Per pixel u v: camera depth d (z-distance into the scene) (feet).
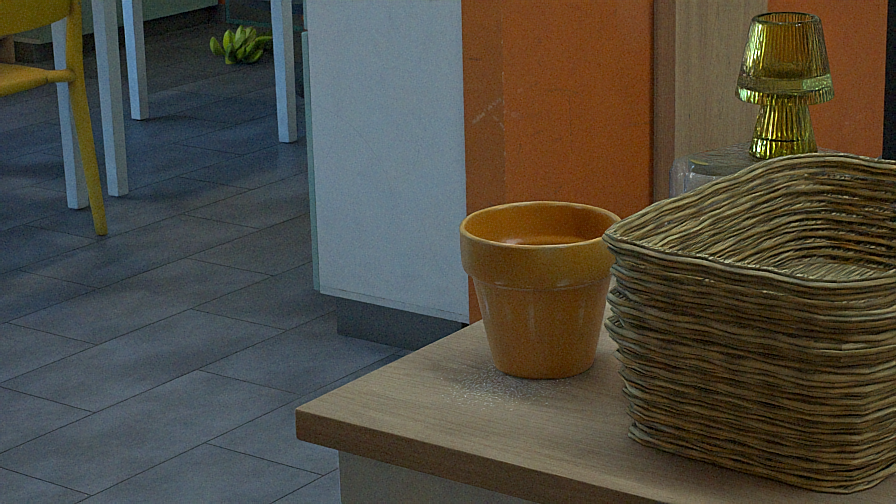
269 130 21.055
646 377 5.051
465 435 5.266
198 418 13.097
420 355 5.878
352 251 14.356
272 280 15.965
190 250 16.840
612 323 5.103
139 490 11.983
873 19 17.749
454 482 5.300
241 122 21.455
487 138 13.323
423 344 14.176
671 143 14.762
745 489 4.881
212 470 12.249
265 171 19.372
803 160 5.756
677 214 5.353
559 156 13.830
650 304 4.961
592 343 5.669
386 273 14.216
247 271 16.218
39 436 12.866
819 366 4.719
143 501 11.824
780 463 4.886
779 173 5.732
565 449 5.156
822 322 4.666
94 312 15.298
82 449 12.633
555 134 13.745
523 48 13.265
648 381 5.047
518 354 5.621
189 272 16.234
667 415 5.058
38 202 18.479
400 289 14.176
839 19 17.176
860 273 5.696
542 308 5.529
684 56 14.661
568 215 5.850
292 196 18.444
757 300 4.758
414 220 13.940
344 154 14.171
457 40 13.330
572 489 4.984
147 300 15.551
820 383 4.706
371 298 14.360
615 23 14.173
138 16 21.346
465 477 5.185
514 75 13.225
